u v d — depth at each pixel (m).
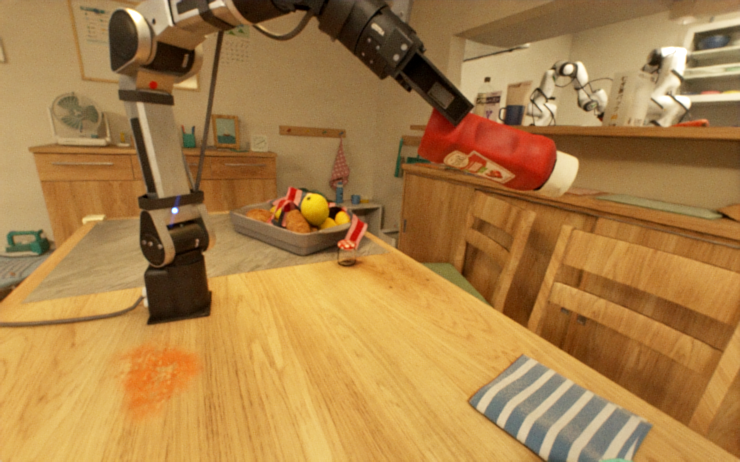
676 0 1.304
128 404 0.365
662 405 0.985
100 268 0.688
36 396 0.368
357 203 2.780
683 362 0.713
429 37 2.156
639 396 1.037
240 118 2.325
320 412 0.369
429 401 0.394
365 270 0.760
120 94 0.457
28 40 1.766
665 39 3.026
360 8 0.310
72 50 1.856
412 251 2.091
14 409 0.350
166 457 0.309
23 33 1.750
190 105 2.197
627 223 1.022
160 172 0.479
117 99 2.010
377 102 2.828
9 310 0.524
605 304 0.856
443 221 1.796
